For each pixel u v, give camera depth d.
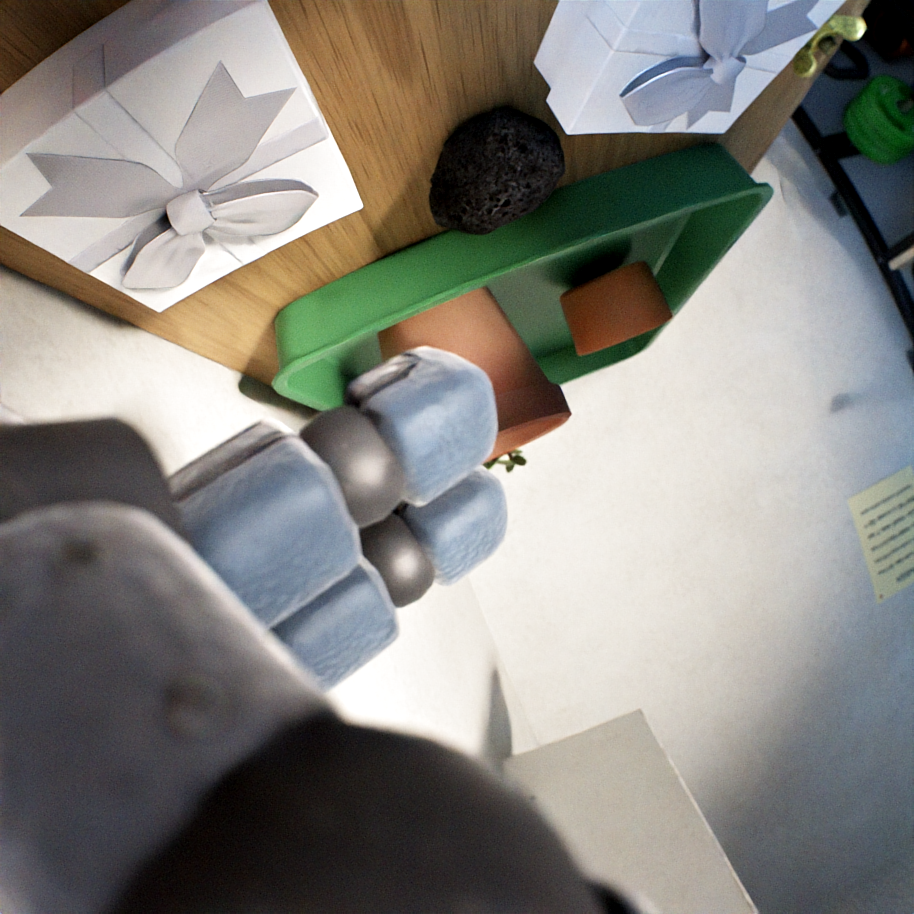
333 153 0.131
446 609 0.692
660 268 0.440
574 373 0.624
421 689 0.449
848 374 0.958
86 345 0.182
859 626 0.937
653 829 0.367
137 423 0.204
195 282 0.160
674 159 0.252
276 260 0.229
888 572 0.934
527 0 0.130
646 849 0.346
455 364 0.059
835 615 0.943
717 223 0.317
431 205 0.207
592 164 0.248
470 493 0.070
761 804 0.938
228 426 0.293
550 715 0.982
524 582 0.995
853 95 0.971
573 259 0.364
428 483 0.059
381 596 0.063
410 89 0.157
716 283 0.986
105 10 0.080
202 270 0.156
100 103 0.078
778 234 0.979
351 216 0.221
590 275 0.410
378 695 0.352
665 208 0.248
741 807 0.941
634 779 0.453
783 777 0.937
